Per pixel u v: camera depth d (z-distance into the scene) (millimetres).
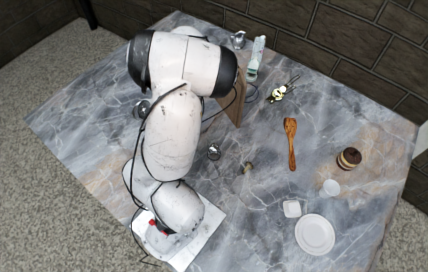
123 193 965
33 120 1175
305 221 882
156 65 398
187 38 411
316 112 1172
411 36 1033
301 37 1473
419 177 1564
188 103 392
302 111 1176
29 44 2949
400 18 1014
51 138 1113
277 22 1506
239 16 1662
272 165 1022
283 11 1422
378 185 963
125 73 1339
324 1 1217
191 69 407
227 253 841
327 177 989
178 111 383
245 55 1405
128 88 1276
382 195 939
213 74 418
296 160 1033
